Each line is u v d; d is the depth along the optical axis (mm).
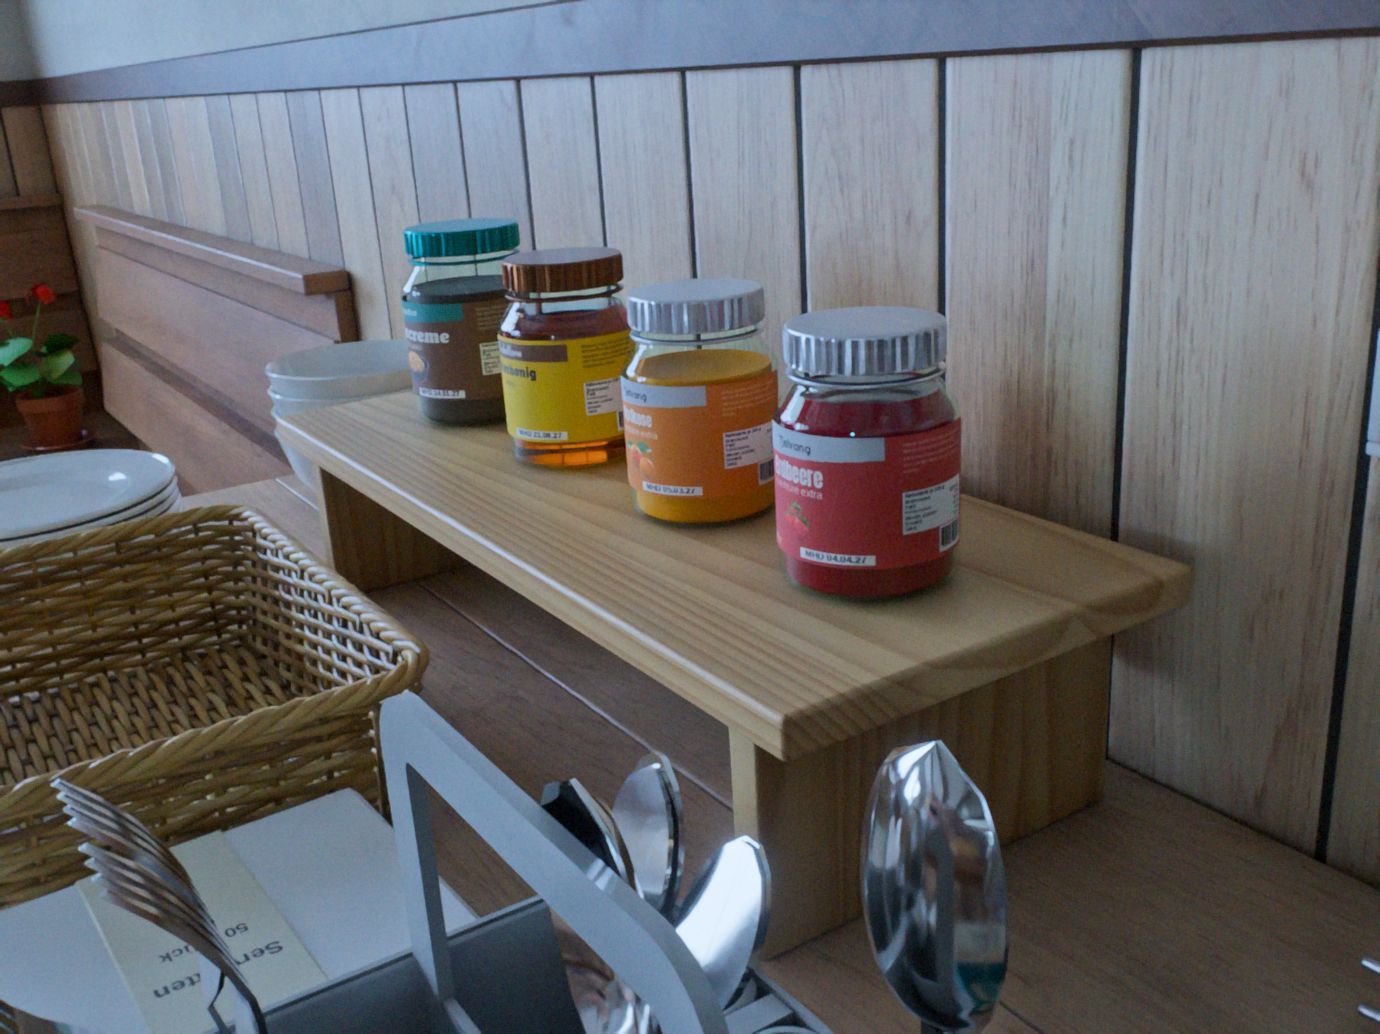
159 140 1981
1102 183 573
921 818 250
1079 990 487
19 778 678
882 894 262
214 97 1684
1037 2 571
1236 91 511
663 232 876
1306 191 497
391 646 622
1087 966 499
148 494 926
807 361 509
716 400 600
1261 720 567
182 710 734
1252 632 561
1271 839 570
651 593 554
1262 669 561
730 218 809
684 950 221
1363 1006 454
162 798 533
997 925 245
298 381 1018
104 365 2504
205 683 772
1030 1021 474
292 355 1110
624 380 621
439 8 1080
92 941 459
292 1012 337
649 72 838
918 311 535
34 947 458
